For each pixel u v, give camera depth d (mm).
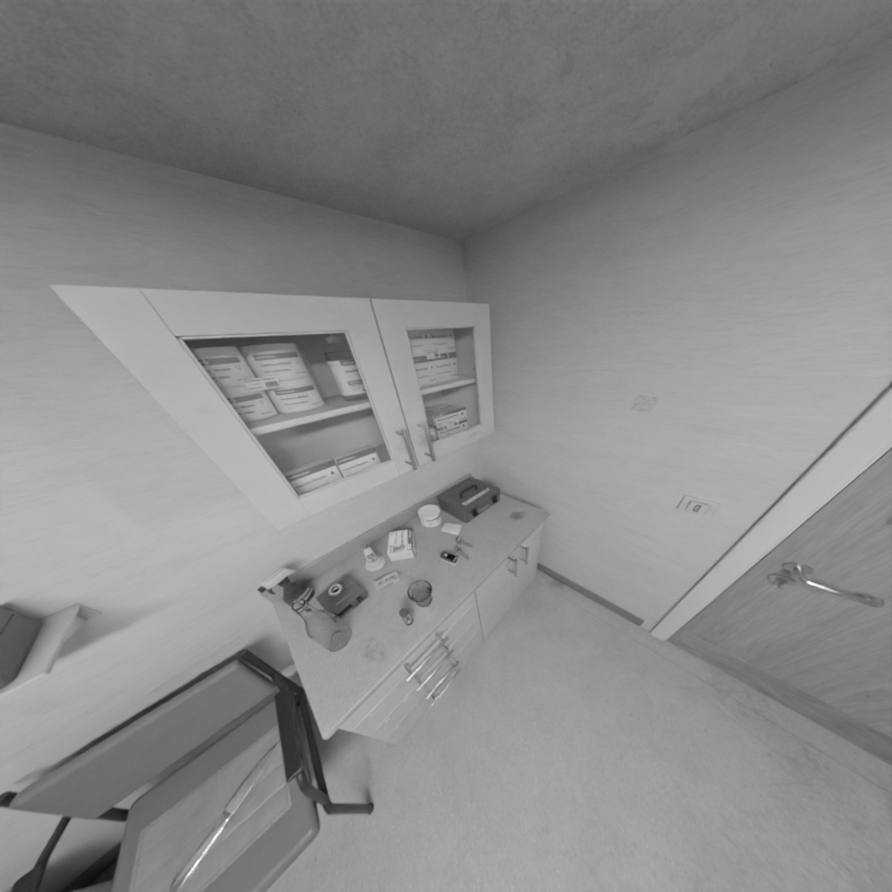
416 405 678
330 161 468
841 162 411
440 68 330
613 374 795
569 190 640
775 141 437
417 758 980
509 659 1256
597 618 1397
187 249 488
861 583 667
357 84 339
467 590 853
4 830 612
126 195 425
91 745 673
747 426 652
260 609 870
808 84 397
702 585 958
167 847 633
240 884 579
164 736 676
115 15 252
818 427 574
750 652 991
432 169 516
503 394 1130
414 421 693
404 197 601
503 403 1157
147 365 336
